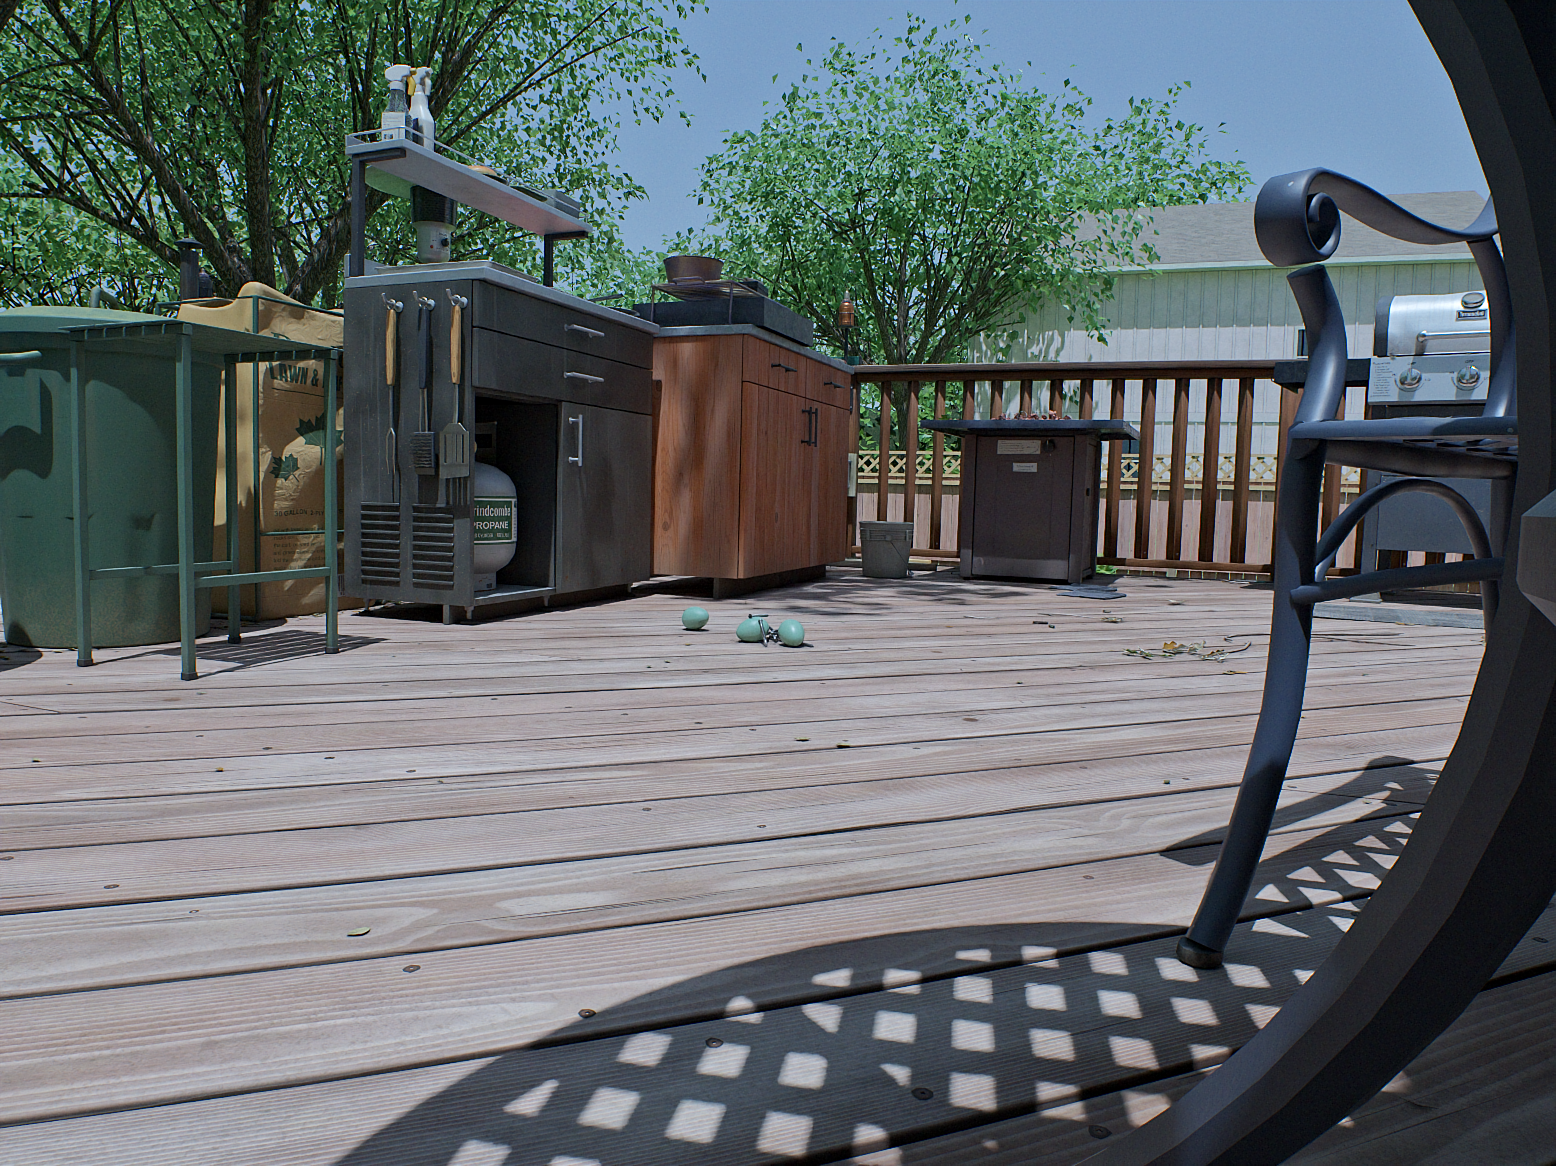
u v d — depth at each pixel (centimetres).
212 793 112.2
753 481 331.2
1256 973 75.4
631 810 111.3
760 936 80.4
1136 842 104.4
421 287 250.5
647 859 96.5
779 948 78.4
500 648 220.0
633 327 313.9
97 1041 61.5
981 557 430.7
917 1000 70.6
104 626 203.9
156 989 68.2
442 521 252.8
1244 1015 69.0
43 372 194.3
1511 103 18.3
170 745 131.9
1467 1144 54.3
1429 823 20.4
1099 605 342.7
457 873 91.5
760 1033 65.8
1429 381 358.7
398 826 103.6
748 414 324.3
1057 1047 64.7
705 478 329.9
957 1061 63.0
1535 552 13.5
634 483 321.0
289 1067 59.9
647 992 70.9
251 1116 54.8
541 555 286.6
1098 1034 66.4
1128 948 79.4
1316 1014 22.1
